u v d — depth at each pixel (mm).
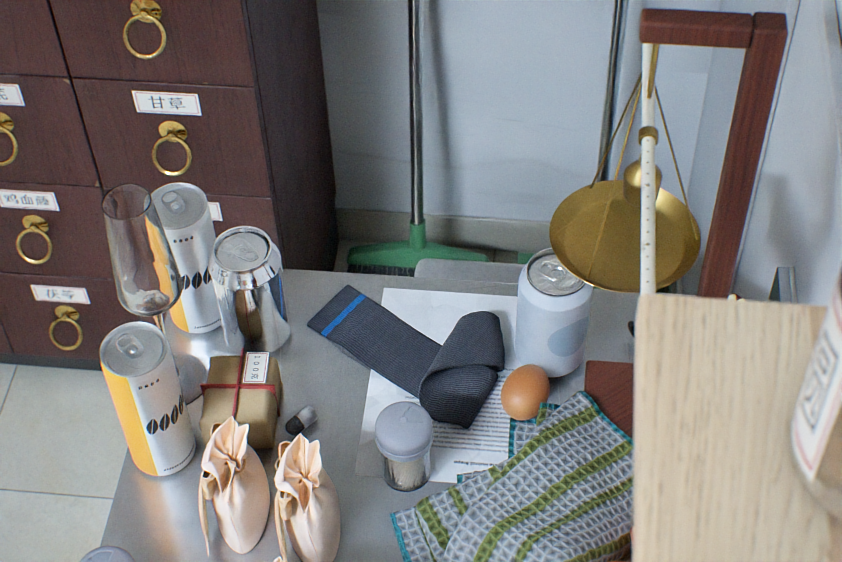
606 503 1173
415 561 1172
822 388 540
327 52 2213
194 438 1248
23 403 2335
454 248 2352
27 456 2267
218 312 1288
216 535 1198
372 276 1380
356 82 2256
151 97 1770
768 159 1509
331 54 2216
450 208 2463
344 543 1190
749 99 931
